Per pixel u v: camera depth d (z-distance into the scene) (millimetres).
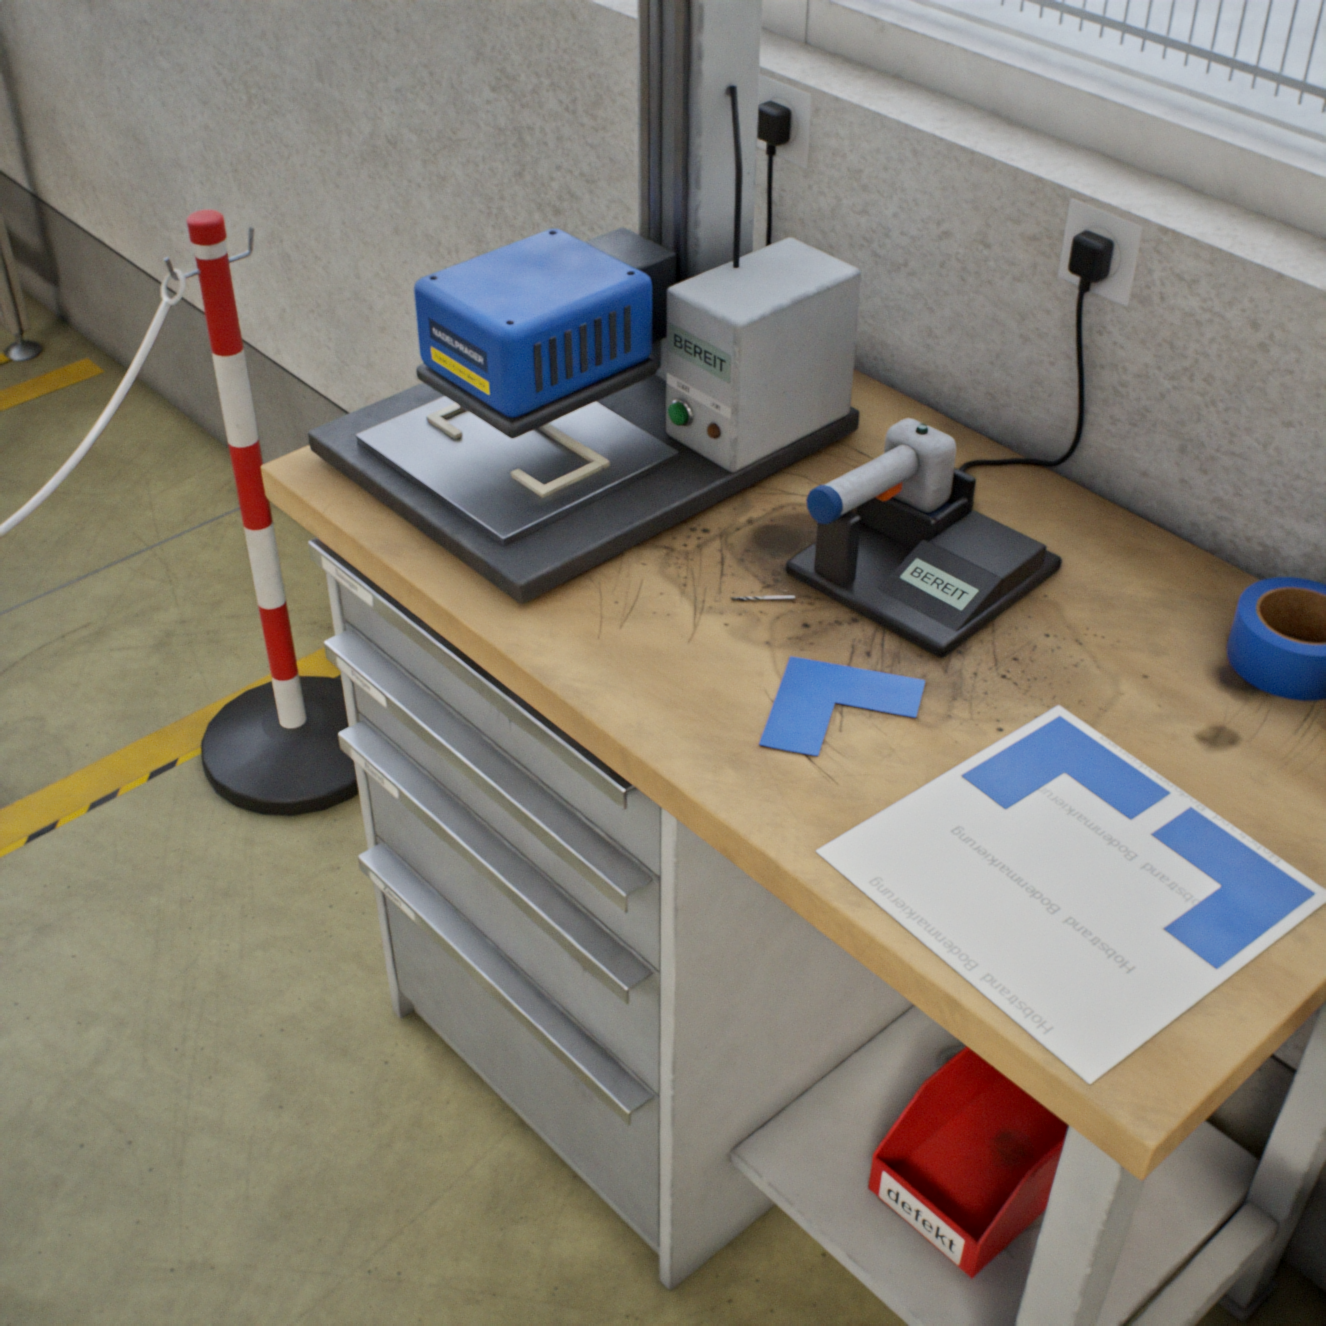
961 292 1749
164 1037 2272
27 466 3341
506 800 1663
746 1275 2008
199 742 2722
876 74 1808
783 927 1733
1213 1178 1880
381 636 1803
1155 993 1218
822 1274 2009
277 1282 1996
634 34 1954
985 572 1543
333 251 2717
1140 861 1319
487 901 1898
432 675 1749
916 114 1723
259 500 2387
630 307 1601
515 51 2136
